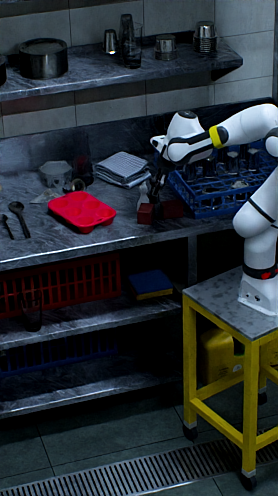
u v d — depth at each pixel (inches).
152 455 168.83
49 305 168.29
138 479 164.49
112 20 171.63
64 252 156.30
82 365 177.43
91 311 168.05
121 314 167.11
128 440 172.17
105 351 178.76
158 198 166.92
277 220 150.31
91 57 170.40
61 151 178.68
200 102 183.23
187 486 162.92
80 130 177.91
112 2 170.22
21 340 162.33
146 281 172.02
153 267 178.51
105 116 179.17
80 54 171.65
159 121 181.48
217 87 182.85
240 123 143.72
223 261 200.30
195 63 166.96
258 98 185.72
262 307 153.16
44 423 176.30
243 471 160.53
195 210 164.68
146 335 184.09
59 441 172.44
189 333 160.93
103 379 174.10
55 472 166.35
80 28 170.67
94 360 178.49
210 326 198.24
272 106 142.20
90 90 176.17
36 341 163.22
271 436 159.50
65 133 177.36
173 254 196.23
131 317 166.42
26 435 173.90
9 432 174.65
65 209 163.21
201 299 156.13
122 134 180.56
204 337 180.15
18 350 180.94
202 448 169.88
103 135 179.60
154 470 165.93
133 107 179.93
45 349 175.04
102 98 177.48
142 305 169.06
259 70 183.72
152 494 161.69
